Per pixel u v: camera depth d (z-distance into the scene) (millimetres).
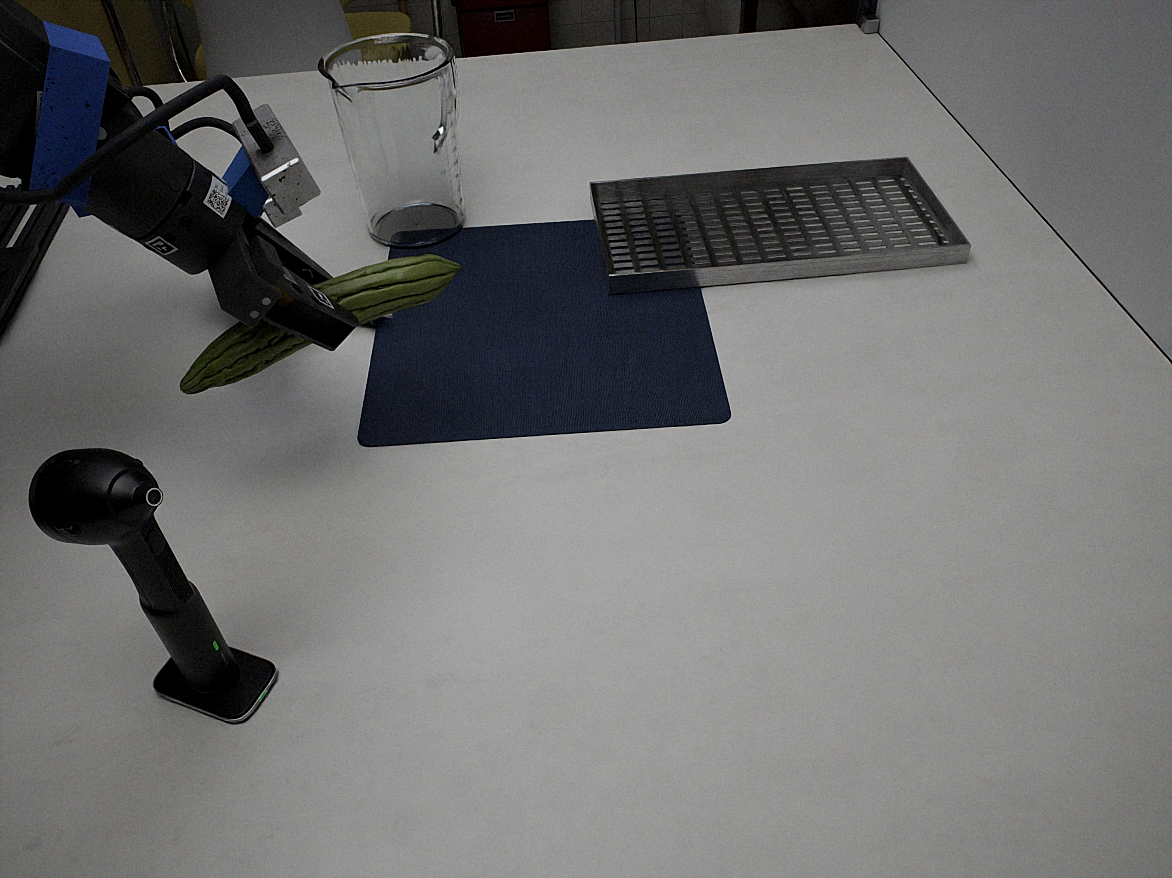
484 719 571
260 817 532
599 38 3114
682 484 702
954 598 620
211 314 879
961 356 795
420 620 624
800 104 1141
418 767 550
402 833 523
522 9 2729
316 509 699
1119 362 781
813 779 536
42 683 601
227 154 1106
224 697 579
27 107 471
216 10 1885
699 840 514
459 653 605
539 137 1106
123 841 526
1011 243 912
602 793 535
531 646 606
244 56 1934
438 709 577
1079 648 590
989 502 678
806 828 516
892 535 660
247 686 584
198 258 552
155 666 606
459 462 728
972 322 827
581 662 596
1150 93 769
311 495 709
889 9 1243
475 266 916
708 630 610
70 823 534
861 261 876
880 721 560
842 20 1781
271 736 568
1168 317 777
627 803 530
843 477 701
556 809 529
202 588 650
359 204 1012
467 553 663
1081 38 850
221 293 534
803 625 610
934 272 882
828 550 653
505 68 1250
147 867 515
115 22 2395
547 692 582
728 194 997
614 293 873
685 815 524
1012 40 962
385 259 934
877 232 932
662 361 803
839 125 1099
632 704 574
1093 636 596
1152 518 662
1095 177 852
